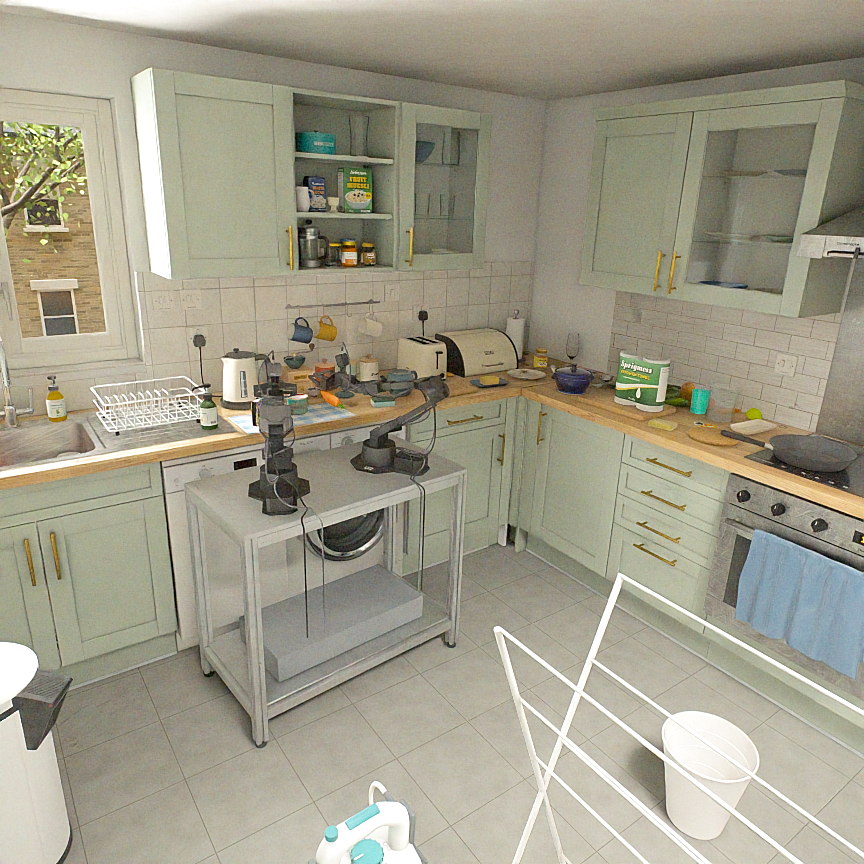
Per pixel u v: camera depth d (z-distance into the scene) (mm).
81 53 2333
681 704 2468
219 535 2523
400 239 2942
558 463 3150
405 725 2322
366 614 2517
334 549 2873
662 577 2755
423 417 2960
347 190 2900
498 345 3507
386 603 2590
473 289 3647
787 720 2408
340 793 2047
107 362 2711
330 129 2913
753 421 2763
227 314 2889
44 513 2149
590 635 2848
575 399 3049
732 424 2699
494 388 3183
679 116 2621
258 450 2520
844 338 2557
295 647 2318
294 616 2489
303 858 1842
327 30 2263
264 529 1984
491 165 3492
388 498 2273
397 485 2325
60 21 2270
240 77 2657
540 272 3832
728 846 1921
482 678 2566
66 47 2304
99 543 2287
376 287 3286
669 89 2993
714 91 2825
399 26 2177
